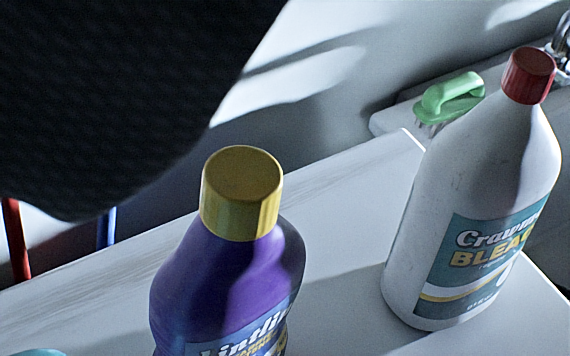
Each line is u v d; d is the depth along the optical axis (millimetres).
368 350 797
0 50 251
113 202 306
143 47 258
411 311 800
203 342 599
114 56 258
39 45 250
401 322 822
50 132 274
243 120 1089
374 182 934
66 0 242
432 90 1129
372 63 1164
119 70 262
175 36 259
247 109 1079
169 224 863
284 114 1130
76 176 290
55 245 1044
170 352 615
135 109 274
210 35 262
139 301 799
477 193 682
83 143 279
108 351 761
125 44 256
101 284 805
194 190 1130
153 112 277
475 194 683
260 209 543
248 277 587
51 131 274
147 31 255
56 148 279
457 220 701
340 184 926
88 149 282
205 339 596
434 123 1143
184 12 254
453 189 690
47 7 243
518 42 1349
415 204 736
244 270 577
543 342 826
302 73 1093
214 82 278
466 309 801
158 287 593
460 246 720
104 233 1000
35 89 261
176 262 587
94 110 271
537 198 714
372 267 860
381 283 833
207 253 574
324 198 911
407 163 959
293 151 1199
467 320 832
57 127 273
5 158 279
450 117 1152
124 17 249
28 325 766
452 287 761
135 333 777
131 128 279
